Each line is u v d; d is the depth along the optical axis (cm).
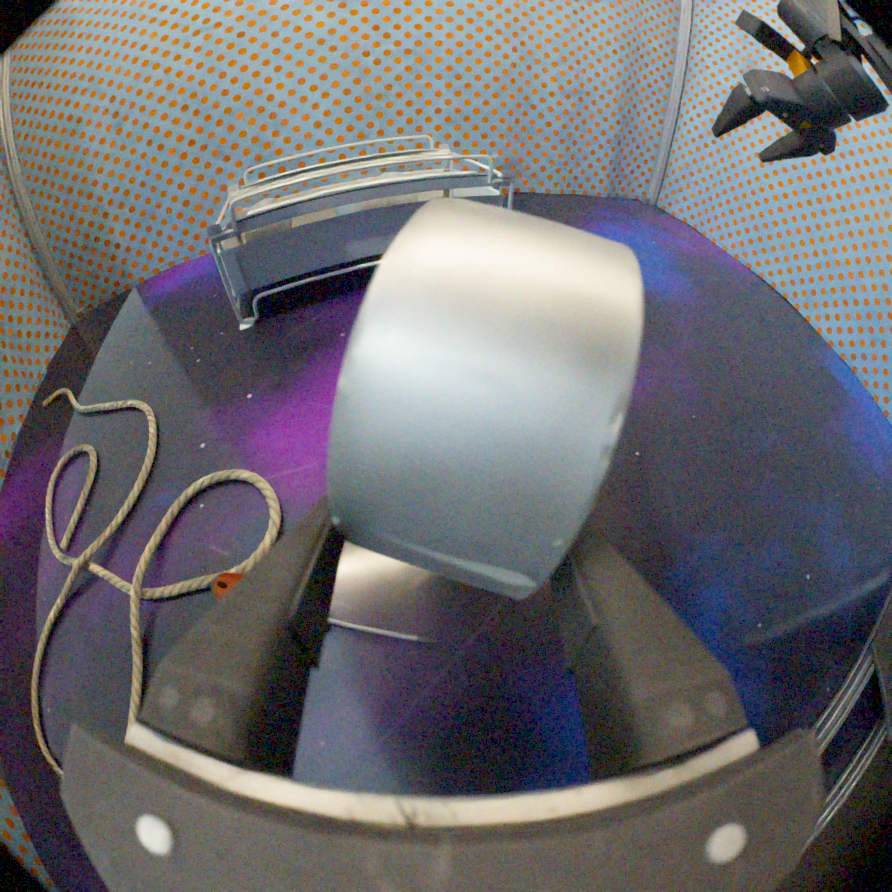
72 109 15.4
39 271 32.1
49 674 14.0
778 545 22.8
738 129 39.6
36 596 17.7
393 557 9.3
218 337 36.9
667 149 59.1
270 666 5.2
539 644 20.1
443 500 6.9
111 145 27.0
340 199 31.5
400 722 17.4
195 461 27.2
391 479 7.0
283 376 32.7
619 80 44.9
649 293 43.3
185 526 23.8
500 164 59.5
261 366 33.7
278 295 41.4
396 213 36.5
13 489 23.8
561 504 6.5
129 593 19.5
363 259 46.0
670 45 35.4
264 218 29.6
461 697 18.3
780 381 34.9
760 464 27.6
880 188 17.0
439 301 6.2
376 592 21.9
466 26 33.4
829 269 37.4
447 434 6.4
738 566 22.2
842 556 21.3
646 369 34.1
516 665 19.4
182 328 38.7
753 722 15.0
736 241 56.1
